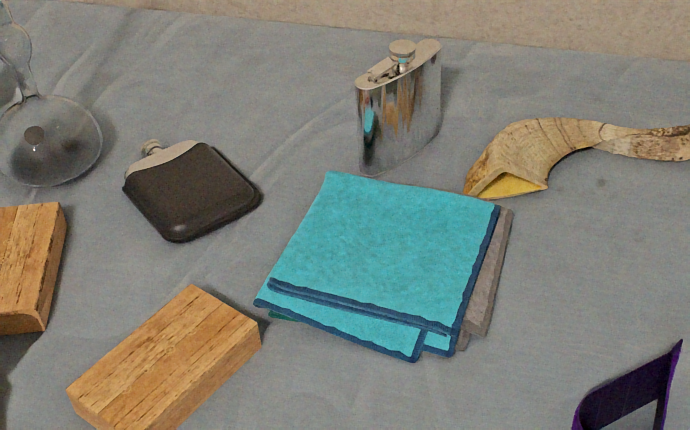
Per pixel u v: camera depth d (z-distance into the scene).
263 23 0.962
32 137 0.738
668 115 0.810
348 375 0.610
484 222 0.680
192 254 0.704
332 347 0.628
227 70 0.897
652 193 0.734
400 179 0.761
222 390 0.605
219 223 0.714
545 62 0.880
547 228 0.708
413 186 0.707
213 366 0.590
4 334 0.648
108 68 0.909
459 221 0.680
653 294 0.652
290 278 0.642
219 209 0.716
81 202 0.756
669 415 0.575
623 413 0.572
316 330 0.641
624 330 0.628
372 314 0.622
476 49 0.905
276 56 0.911
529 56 0.891
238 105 0.851
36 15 0.993
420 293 0.627
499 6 0.949
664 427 0.569
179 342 0.604
